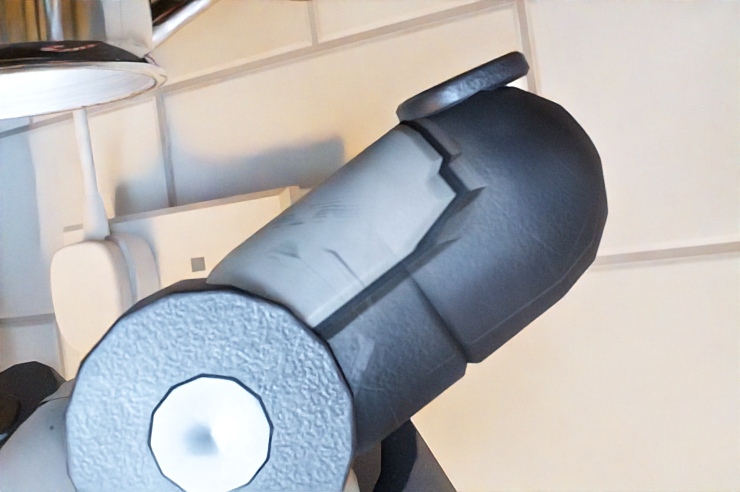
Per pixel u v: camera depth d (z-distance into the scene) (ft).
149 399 0.318
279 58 1.703
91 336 1.716
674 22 1.336
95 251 1.693
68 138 2.009
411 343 0.332
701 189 1.336
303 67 1.677
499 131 0.335
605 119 1.401
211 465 0.319
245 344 0.321
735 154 1.308
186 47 1.816
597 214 0.349
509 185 0.332
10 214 2.130
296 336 0.322
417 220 0.331
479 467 1.557
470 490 1.569
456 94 0.343
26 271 2.116
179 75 1.831
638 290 1.396
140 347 0.317
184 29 1.815
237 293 0.320
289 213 0.350
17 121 2.093
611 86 1.392
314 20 1.657
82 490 0.316
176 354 0.319
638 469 1.416
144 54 0.964
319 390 0.323
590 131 1.415
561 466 1.481
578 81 1.418
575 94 1.422
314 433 0.323
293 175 1.707
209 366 0.320
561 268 0.344
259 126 1.738
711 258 1.336
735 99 1.301
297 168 1.701
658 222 1.372
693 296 1.354
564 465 1.479
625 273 1.404
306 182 1.693
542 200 0.334
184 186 1.846
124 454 0.318
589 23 1.402
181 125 1.838
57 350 2.081
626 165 1.390
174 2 1.097
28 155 2.082
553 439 1.485
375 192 0.337
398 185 0.336
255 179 1.753
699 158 1.334
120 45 0.934
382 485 0.510
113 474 0.317
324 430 0.324
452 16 1.518
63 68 0.887
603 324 1.428
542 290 0.344
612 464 1.437
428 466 0.524
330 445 0.324
